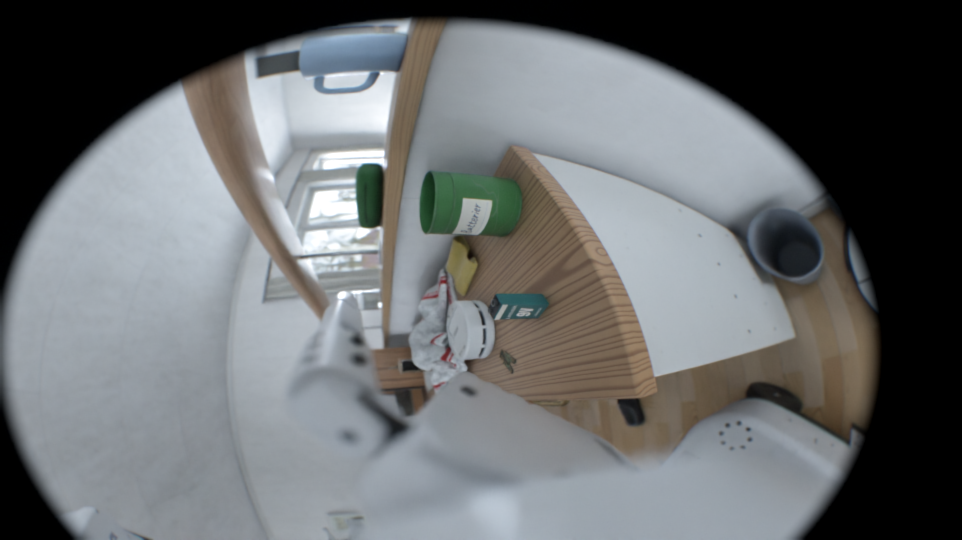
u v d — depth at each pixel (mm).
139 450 886
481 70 92
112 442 694
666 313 175
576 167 225
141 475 803
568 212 174
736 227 317
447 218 232
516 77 99
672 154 175
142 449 916
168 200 1066
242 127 142
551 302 222
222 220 1968
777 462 174
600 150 206
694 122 93
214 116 92
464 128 188
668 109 90
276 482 2060
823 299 196
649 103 92
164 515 784
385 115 2799
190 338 1705
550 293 221
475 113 162
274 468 2101
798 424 186
